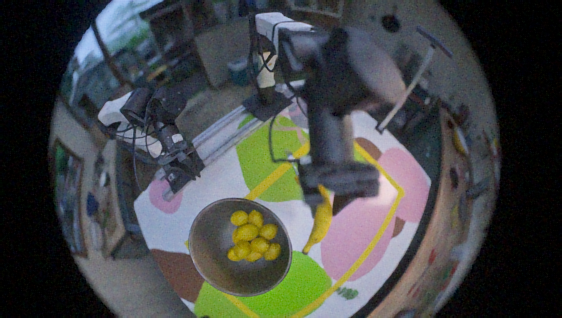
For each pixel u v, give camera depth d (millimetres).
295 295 332
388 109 1685
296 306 305
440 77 605
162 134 239
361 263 365
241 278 283
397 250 355
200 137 608
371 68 65
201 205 502
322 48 99
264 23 199
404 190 476
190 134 1688
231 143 579
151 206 490
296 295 332
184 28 1726
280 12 211
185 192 526
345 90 87
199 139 598
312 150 155
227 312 284
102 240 291
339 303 288
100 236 285
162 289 623
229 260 360
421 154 846
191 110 1908
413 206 432
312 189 139
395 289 217
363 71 64
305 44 122
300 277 369
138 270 556
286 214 482
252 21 222
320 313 274
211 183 543
